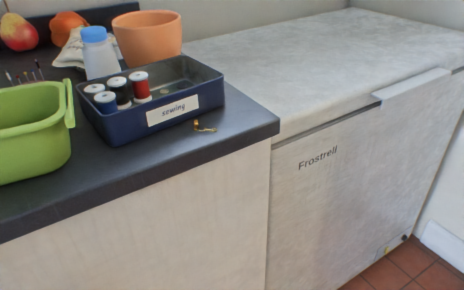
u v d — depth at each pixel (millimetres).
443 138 1035
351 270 1162
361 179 863
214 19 1035
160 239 502
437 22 1054
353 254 1097
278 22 1173
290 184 695
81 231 417
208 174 490
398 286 1222
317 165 716
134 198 437
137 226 464
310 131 654
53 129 362
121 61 691
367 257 1188
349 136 730
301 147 654
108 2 852
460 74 881
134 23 628
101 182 380
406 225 1254
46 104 435
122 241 462
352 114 704
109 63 524
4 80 627
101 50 509
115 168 400
